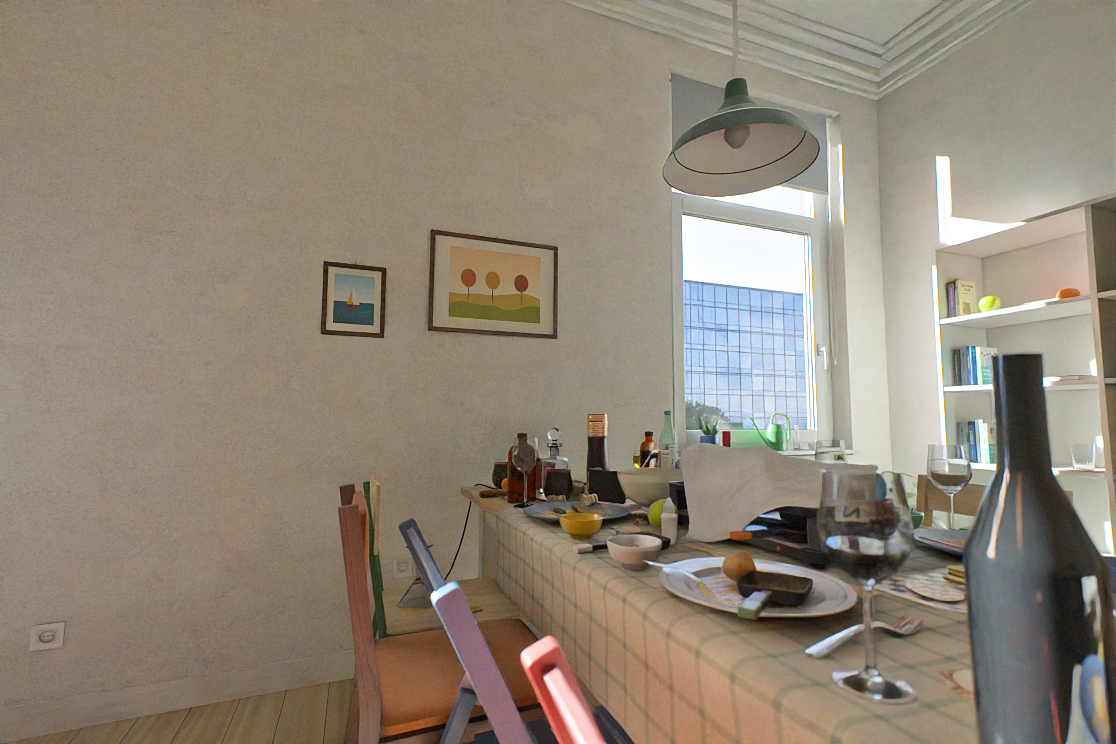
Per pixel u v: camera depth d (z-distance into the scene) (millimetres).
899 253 3287
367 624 960
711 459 1179
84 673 1793
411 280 2283
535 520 1301
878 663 552
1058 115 2590
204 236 2012
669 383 2731
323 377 2124
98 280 1885
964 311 2660
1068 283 2507
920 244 3169
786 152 1313
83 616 1802
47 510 1789
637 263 2715
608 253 2656
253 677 1953
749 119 1101
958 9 2925
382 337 2205
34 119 1858
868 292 3325
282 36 2170
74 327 1850
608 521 1309
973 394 2733
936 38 3061
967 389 2551
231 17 2107
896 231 3311
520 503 1597
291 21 2187
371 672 957
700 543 1078
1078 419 2456
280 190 2120
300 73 2183
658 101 2840
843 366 3252
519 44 2561
